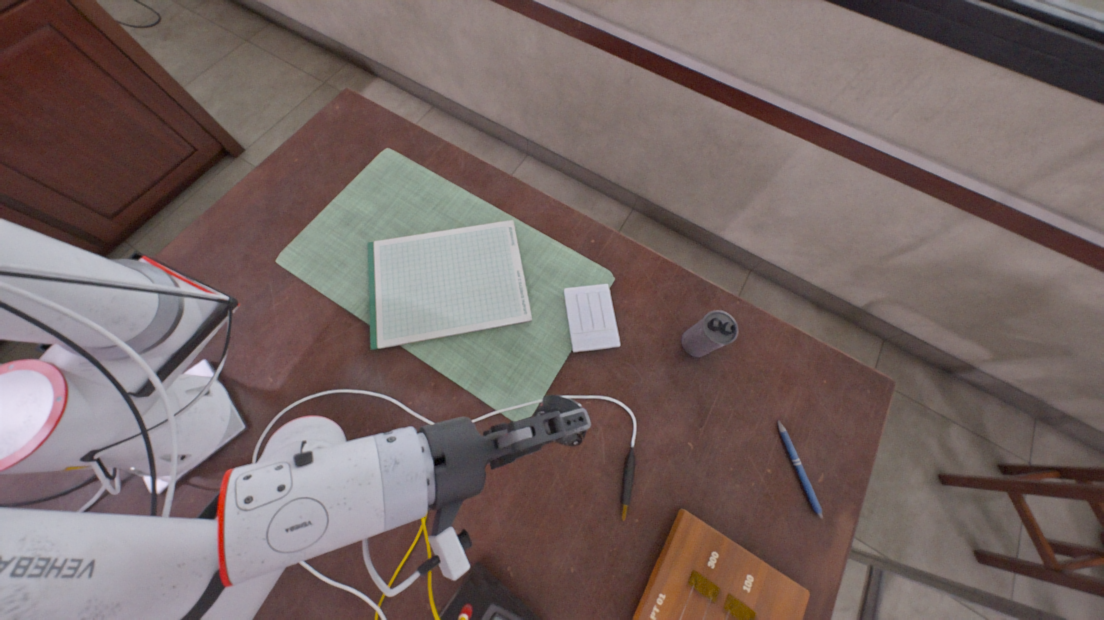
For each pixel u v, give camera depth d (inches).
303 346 25.88
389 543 21.86
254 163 73.79
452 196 30.45
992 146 35.67
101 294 13.97
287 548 10.72
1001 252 42.80
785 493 23.24
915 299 54.14
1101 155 32.22
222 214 29.47
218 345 25.78
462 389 25.07
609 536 22.22
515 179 31.26
